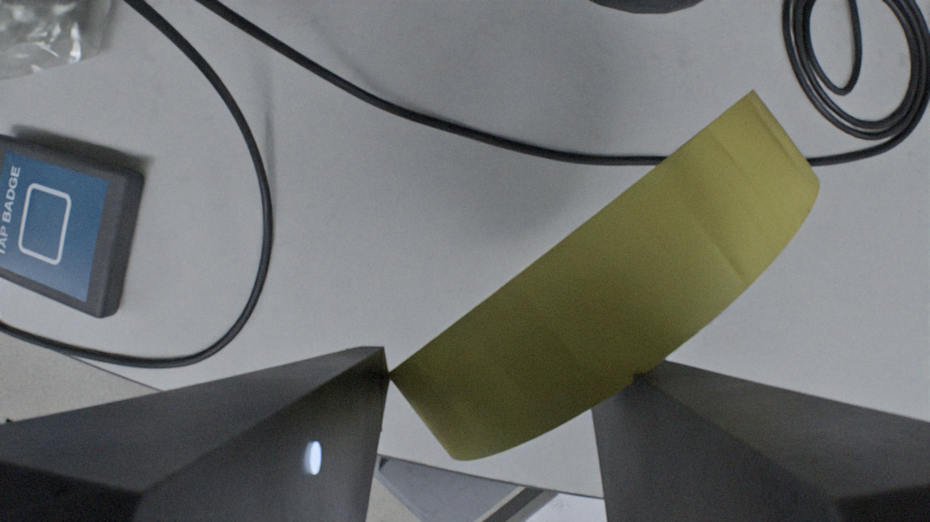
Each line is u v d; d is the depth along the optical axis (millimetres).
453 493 924
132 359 242
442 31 237
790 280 249
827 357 252
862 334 252
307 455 66
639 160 239
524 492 378
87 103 235
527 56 239
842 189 246
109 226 220
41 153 217
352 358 100
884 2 238
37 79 233
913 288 251
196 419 51
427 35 237
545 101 240
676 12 238
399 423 249
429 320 246
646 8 230
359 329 246
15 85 233
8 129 235
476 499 925
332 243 243
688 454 57
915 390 256
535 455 252
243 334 245
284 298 244
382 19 236
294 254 243
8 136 219
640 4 226
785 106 242
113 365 245
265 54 236
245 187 240
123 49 234
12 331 239
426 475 920
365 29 236
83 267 221
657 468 68
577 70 240
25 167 217
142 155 238
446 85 239
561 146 242
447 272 245
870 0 239
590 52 239
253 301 240
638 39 239
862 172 246
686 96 241
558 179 243
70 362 1145
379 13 236
